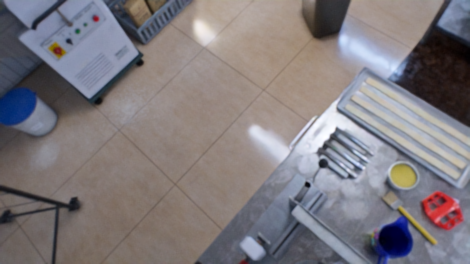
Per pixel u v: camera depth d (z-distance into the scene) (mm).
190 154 2134
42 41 1771
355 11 2398
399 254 949
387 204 1047
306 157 1143
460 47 2169
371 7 2393
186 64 2420
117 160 2190
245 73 2319
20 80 2570
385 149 1116
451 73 2106
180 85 2355
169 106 2299
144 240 1958
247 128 2151
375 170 1094
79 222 2057
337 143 1125
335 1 2004
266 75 2289
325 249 1020
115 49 2184
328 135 1137
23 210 2141
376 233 937
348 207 1059
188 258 1883
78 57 2004
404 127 1129
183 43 2501
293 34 2394
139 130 2256
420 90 2090
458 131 1102
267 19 2480
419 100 1149
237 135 2141
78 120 2357
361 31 2324
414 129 1126
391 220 1027
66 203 1965
